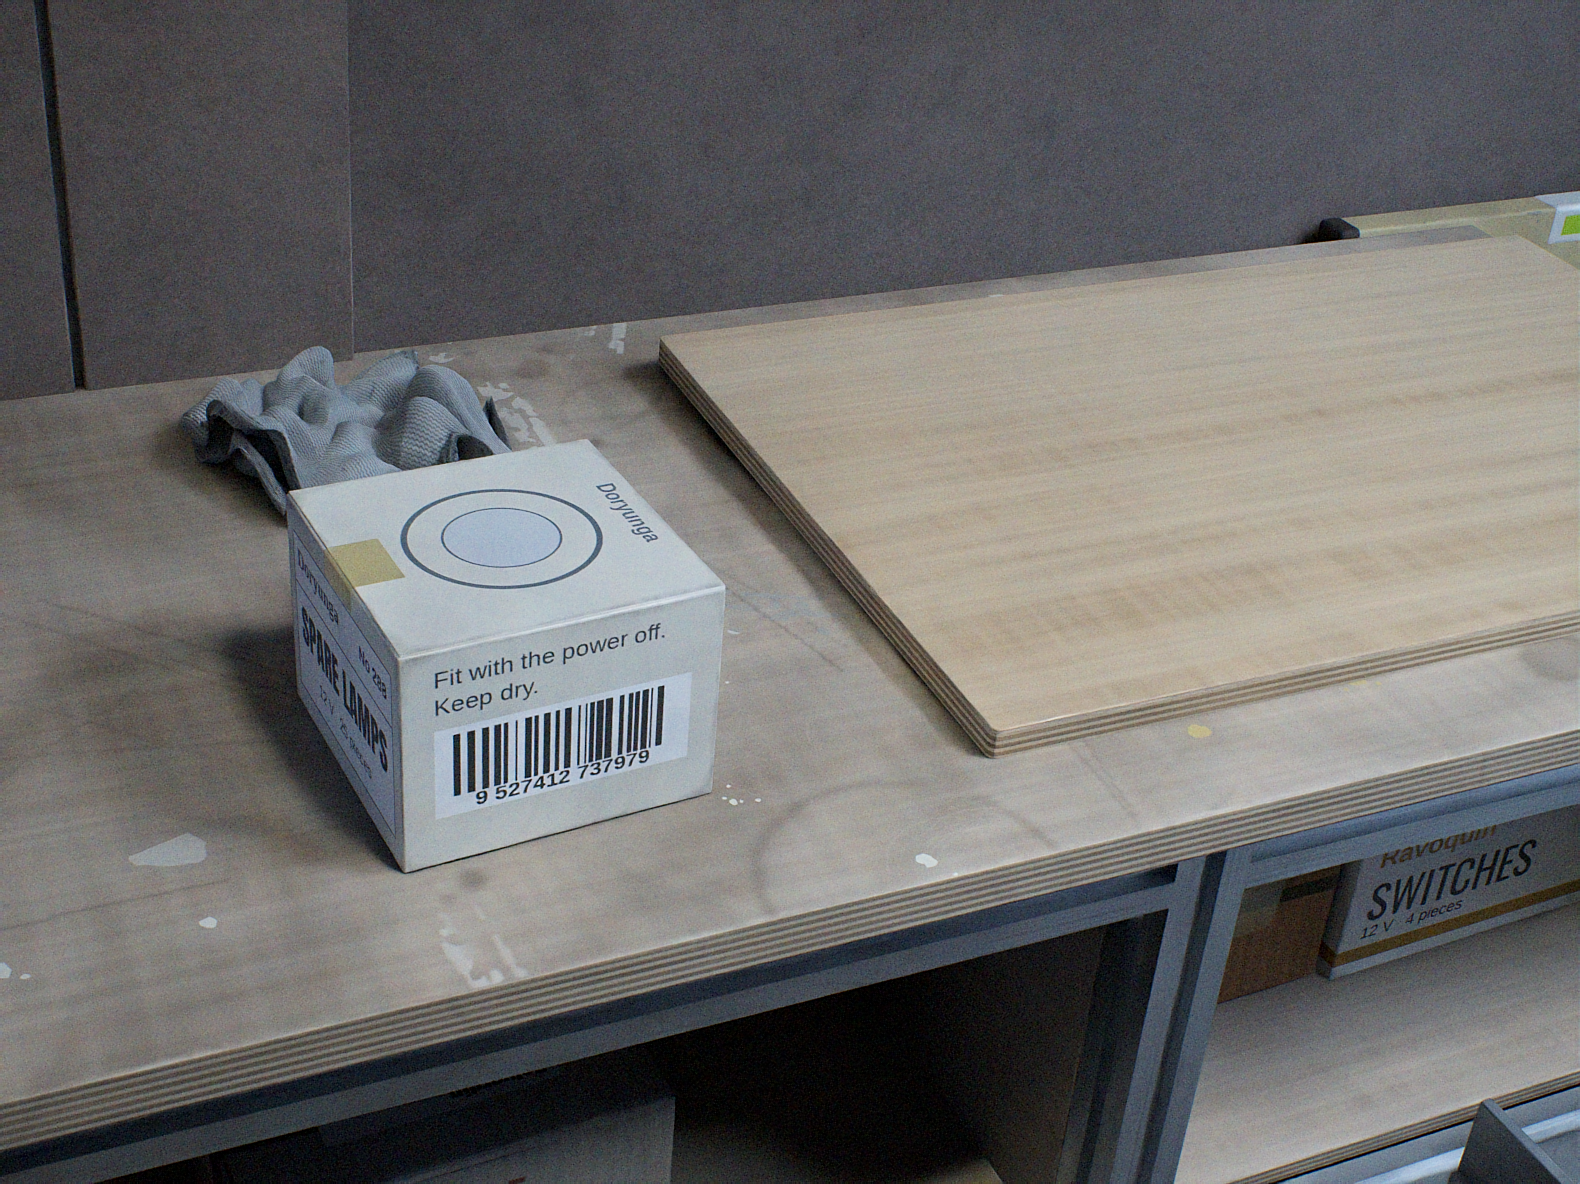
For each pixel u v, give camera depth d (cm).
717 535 78.8
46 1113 53.0
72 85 78.0
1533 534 80.7
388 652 57.4
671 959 59.4
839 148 112.6
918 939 65.6
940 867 62.8
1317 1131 88.0
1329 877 93.0
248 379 81.7
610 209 108.8
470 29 100.8
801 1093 87.8
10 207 79.7
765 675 71.0
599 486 65.7
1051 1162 80.2
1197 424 86.3
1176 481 82.0
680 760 63.7
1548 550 79.8
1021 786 66.6
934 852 63.4
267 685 68.4
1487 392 91.1
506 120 103.9
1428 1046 92.9
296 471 76.4
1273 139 124.5
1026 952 79.3
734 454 84.5
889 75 111.6
